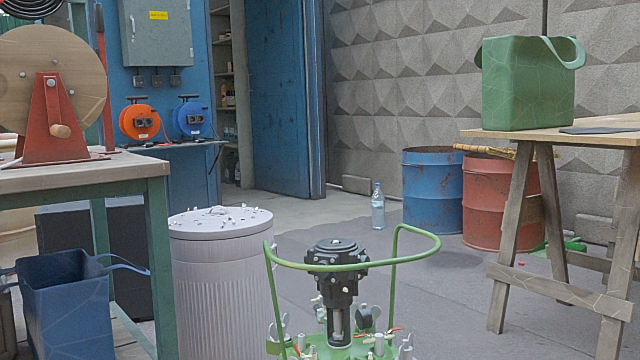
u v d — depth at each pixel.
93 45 3.596
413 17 4.098
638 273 1.991
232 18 5.154
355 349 1.144
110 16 3.639
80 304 1.199
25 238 2.979
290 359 1.048
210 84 4.074
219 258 1.464
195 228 1.474
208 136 4.116
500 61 1.857
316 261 1.095
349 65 4.825
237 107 5.281
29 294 1.234
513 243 2.039
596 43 3.008
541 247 3.069
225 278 1.475
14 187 1.024
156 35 3.669
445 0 3.832
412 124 4.253
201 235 1.452
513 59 1.822
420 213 3.486
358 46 4.691
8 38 1.149
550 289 1.882
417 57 4.122
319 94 4.630
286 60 4.700
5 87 1.156
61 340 1.181
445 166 3.382
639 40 2.811
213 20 5.655
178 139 3.910
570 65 1.797
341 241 1.137
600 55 3.003
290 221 3.977
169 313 1.252
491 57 1.893
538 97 1.892
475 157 3.374
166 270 1.237
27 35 1.168
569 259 2.218
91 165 1.163
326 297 1.110
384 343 1.217
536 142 2.040
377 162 4.670
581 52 1.841
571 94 1.965
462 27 3.752
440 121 4.017
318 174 4.719
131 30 3.576
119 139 3.756
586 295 1.778
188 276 1.484
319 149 4.695
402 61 4.244
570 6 3.109
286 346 1.214
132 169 1.142
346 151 5.015
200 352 1.511
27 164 1.172
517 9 3.373
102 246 1.727
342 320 1.154
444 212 3.430
